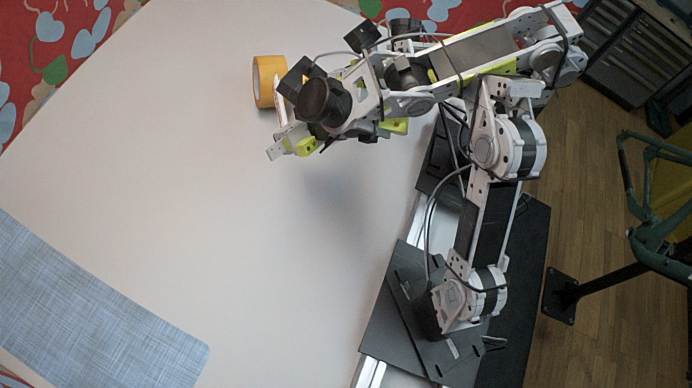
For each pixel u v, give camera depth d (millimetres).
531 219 2046
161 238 706
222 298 686
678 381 1809
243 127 858
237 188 790
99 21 816
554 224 2079
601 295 1945
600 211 2225
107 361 583
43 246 635
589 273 1990
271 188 809
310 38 1034
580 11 855
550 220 2085
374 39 754
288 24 1040
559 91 2659
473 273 571
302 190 824
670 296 2077
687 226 2105
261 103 832
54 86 768
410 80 518
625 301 1968
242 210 772
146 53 887
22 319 567
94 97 800
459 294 569
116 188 725
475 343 701
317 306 722
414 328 689
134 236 694
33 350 551
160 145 790
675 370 1838
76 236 662
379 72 561
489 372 1606
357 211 833
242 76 922
